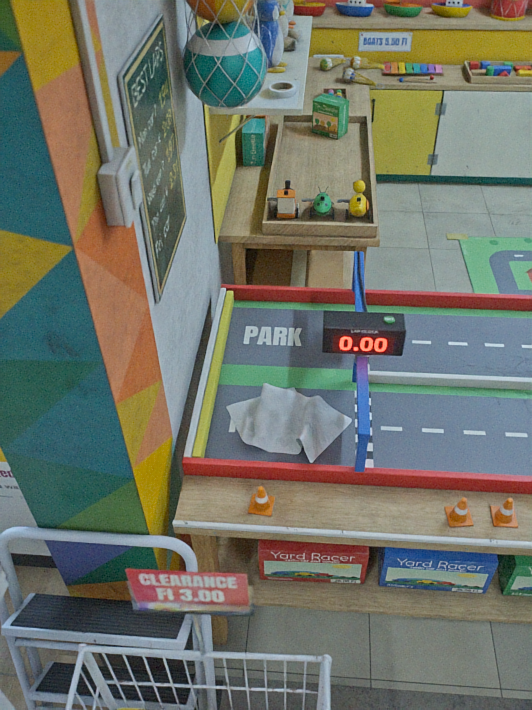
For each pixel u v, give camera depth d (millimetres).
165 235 1255
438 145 3357
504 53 3278
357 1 3256
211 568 1487
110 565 1356
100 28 872
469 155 3379
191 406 1639
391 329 1385
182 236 1448
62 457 1114
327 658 1018
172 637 1274
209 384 1564
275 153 2207
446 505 1351
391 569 1631
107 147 883
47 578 1922
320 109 2307
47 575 1929
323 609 1666
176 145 1314
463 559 1580
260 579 1712
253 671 1717
